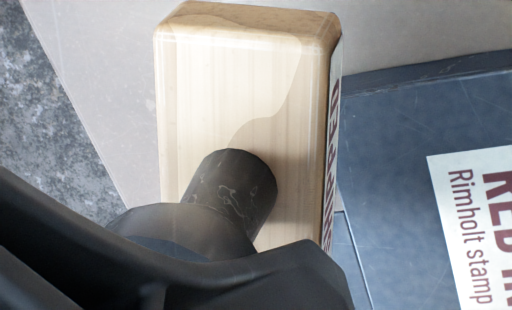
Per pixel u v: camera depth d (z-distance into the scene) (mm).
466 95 221
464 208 237
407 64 241
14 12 1354
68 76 276
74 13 264
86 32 266
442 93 223
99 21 263
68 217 76
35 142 1471
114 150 285
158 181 286
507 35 228
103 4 260
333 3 239
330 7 240
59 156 1471
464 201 236
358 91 231
